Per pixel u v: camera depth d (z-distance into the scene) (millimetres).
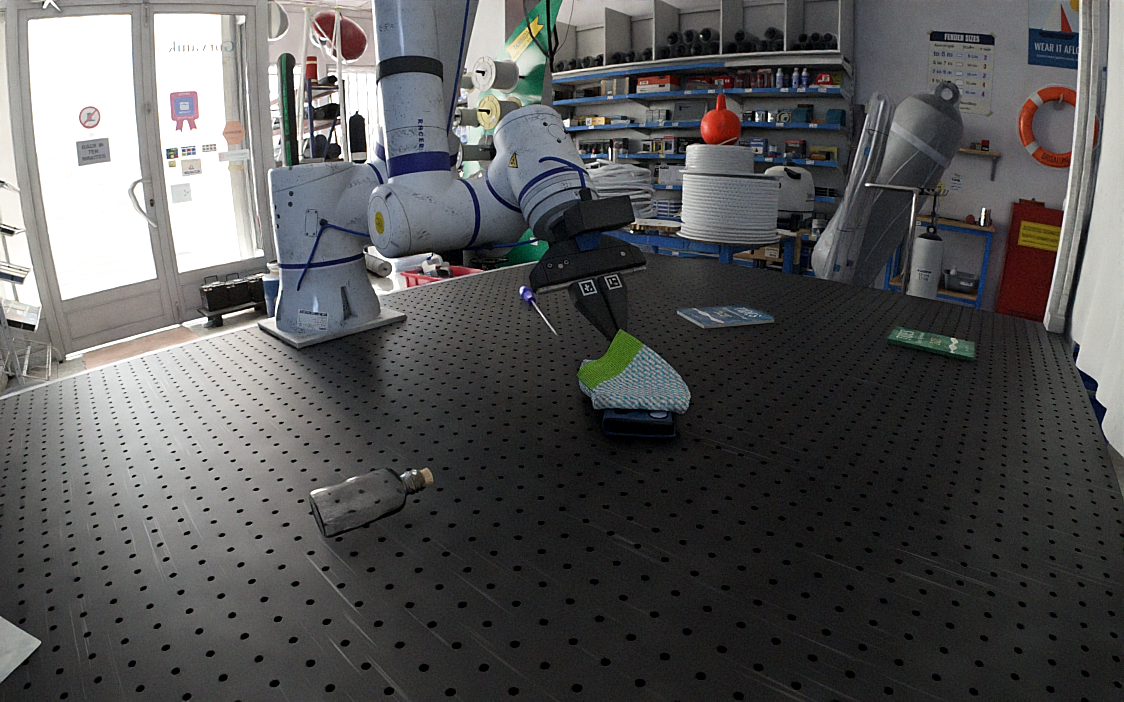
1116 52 655
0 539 341
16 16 2195
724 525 420
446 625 323
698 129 4788
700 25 4458
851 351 816
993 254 3509
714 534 410
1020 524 387
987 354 807
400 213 646
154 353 831
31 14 2275
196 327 3730
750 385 689
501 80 3385
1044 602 300
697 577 365
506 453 532
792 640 305
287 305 880
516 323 956
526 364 764
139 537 376
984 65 3113
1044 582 319
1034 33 2789
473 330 919
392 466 506
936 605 317
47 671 236
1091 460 470
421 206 665
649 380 613
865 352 815
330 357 798
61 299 3012
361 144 4955
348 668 285
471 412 619
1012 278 3185
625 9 4882
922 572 350
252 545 384
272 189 827
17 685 219
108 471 467
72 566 330
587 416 609
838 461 506
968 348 813
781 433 565
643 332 903
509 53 3620
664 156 4716
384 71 629
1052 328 948
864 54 3673
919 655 280
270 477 479
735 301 1109
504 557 388
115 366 774
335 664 287
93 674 245
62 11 2427
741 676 283
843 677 274
